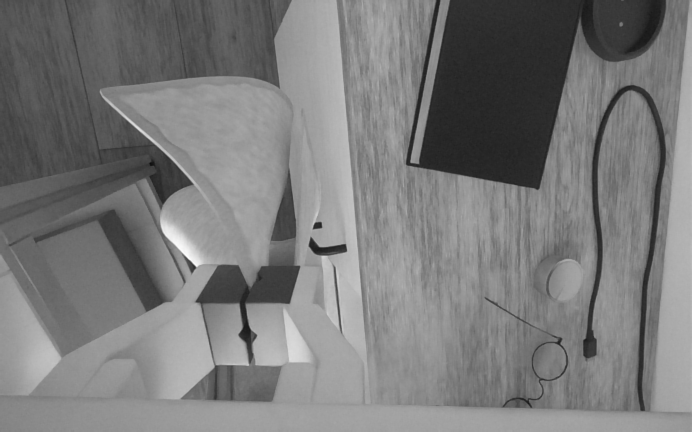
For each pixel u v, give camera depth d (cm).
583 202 45.1
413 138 37.3
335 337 7.2
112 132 84.4
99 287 66.3
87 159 84.0
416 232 39.7
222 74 88.3
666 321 51.8
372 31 34.7
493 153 37.0
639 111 44.9
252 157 12.5
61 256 63.8
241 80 15.7
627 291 49.9
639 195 47.4
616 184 46.0
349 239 43.6
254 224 10.2
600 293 48.6
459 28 33.8
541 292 45.0
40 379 29.0
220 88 14.4
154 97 12.3
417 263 40.4
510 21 35.0
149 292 74.3
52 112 80.7
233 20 86.9
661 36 43.8
